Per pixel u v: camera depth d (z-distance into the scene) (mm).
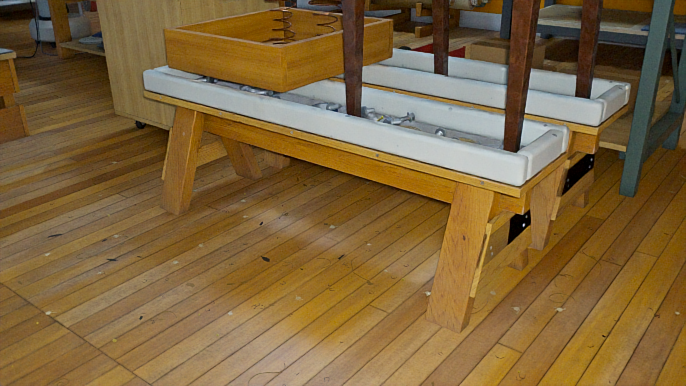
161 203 1932
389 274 1581
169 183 1911
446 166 1306
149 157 2322
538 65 2381
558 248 1690
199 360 1290
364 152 1428
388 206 1932
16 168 2236
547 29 3571
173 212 1900
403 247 1703
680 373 1242
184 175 1873
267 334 1366
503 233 1384
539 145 1264
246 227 1816
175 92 1787
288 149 1734
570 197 1721
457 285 1364
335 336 1357
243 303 1472
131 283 1554
